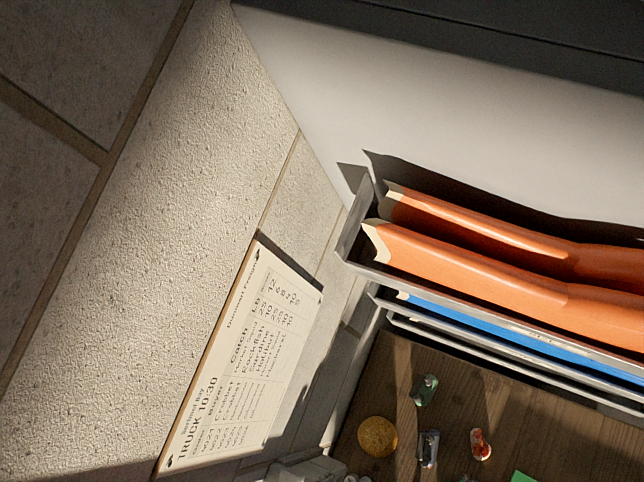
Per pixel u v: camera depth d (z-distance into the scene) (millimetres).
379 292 760
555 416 1089
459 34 309
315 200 604
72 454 348
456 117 371
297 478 748
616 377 680
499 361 879
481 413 1116
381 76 358
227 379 524
